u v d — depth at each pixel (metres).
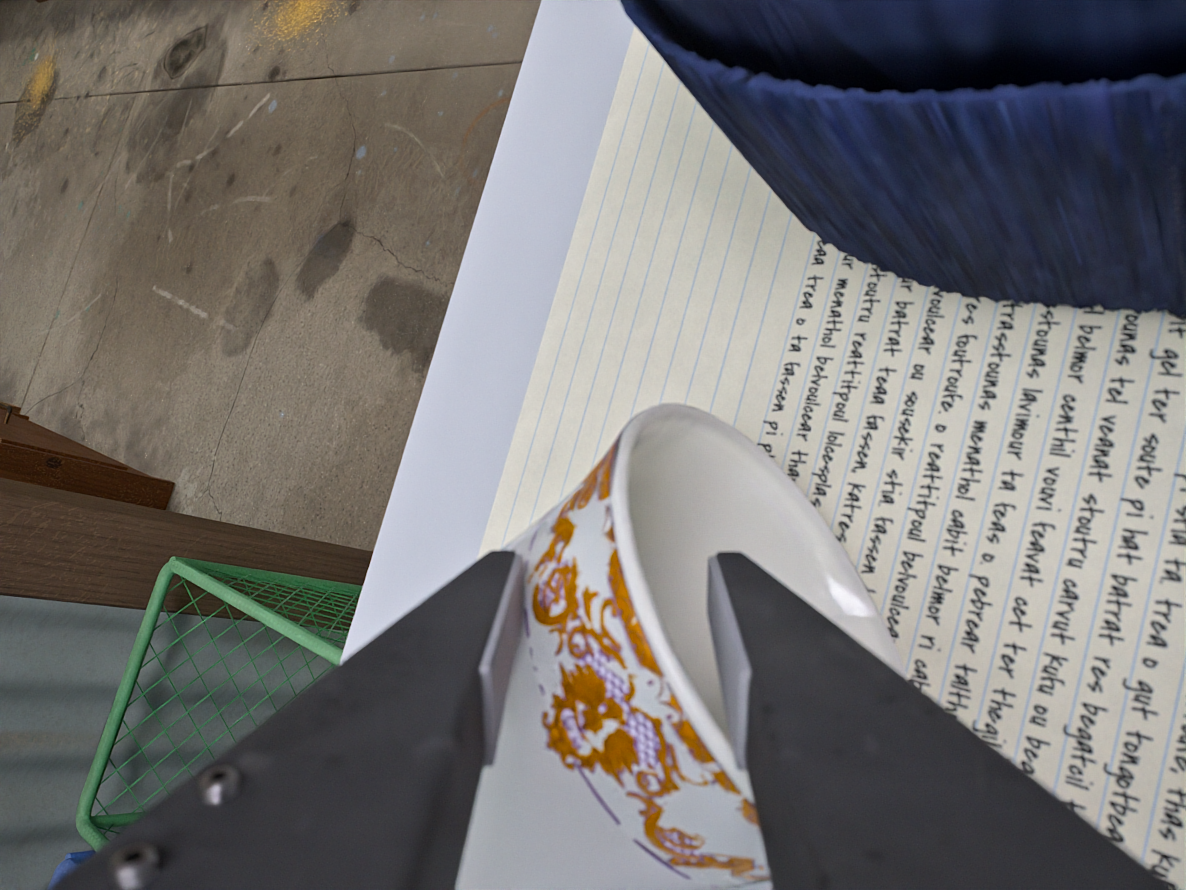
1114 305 0.165
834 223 0.182
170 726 0.814
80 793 0.821
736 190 0.226
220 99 2.064
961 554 0.175
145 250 2.095
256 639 0.932
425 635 0.111
